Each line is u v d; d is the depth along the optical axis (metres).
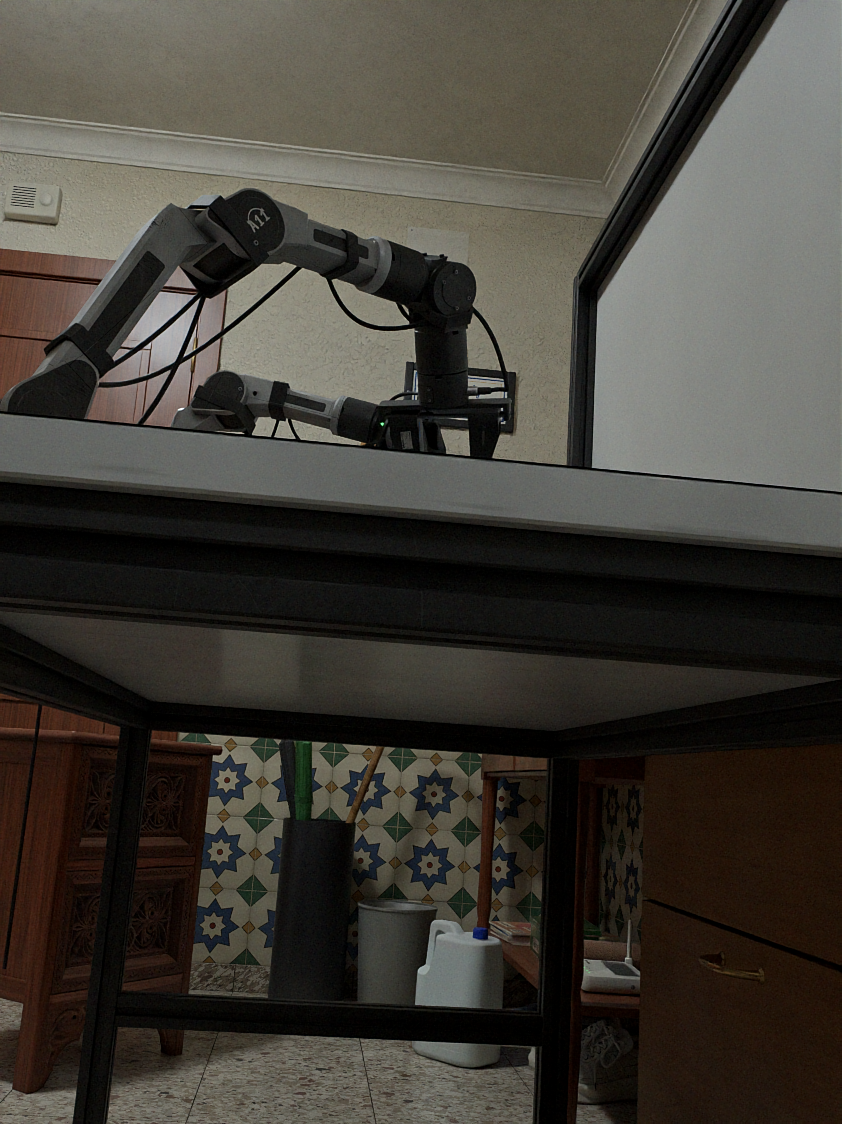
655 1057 1.675
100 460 0.430
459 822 3.072
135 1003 1.719
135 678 1.367
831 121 1.121
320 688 1.326
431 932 2.462
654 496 0.451
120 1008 1.725
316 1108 1.935
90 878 2.049
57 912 1.977
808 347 1.129
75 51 2.983
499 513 0.443
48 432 0.430
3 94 3.199
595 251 1.954
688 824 1.618
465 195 3.459
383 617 0.439
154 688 1.517
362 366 3.323
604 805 3.103
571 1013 1.919
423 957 2.788
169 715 1.825
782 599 0.470
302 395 1.506
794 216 1.193
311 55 2.934
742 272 1.334
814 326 1.119
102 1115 1.681
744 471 1.273
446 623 0.441
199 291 1.025
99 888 2.081
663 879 1.708
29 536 0.441
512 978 3.000
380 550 0.445
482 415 1.181
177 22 2.840
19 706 3.025
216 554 0.448
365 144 3.328
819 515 0.458
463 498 0.442
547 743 1.883
